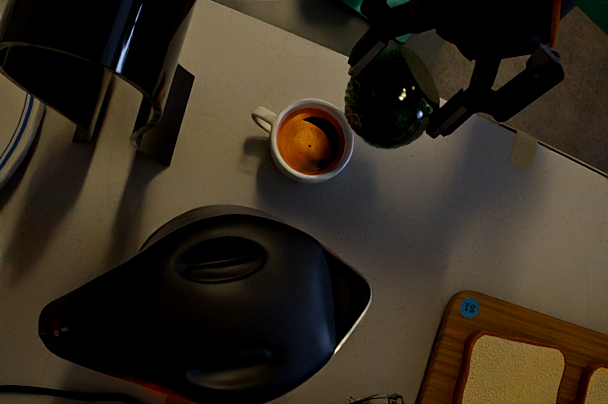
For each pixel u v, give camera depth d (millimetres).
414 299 552
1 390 487
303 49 562
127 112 533
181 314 304
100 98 469
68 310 322
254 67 554
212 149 541
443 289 557
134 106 535
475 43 394
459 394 517
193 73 545
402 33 402
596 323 576
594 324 575
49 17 274
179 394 311
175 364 304
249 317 308
